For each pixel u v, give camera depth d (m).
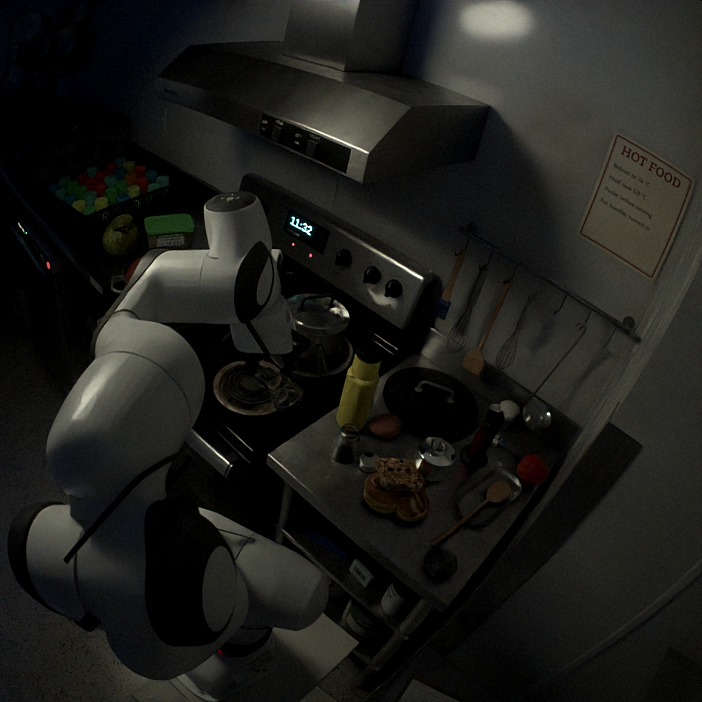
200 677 0.771
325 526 1.402
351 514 1.099
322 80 0.979
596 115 0.957
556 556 0.681
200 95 1.105
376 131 0.893
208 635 0.339
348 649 0.929
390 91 0.968
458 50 1.096
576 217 1.102
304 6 1.045
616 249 1.061
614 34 0.806
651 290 1.044
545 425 1.317
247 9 1.438
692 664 0.470
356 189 1.494
